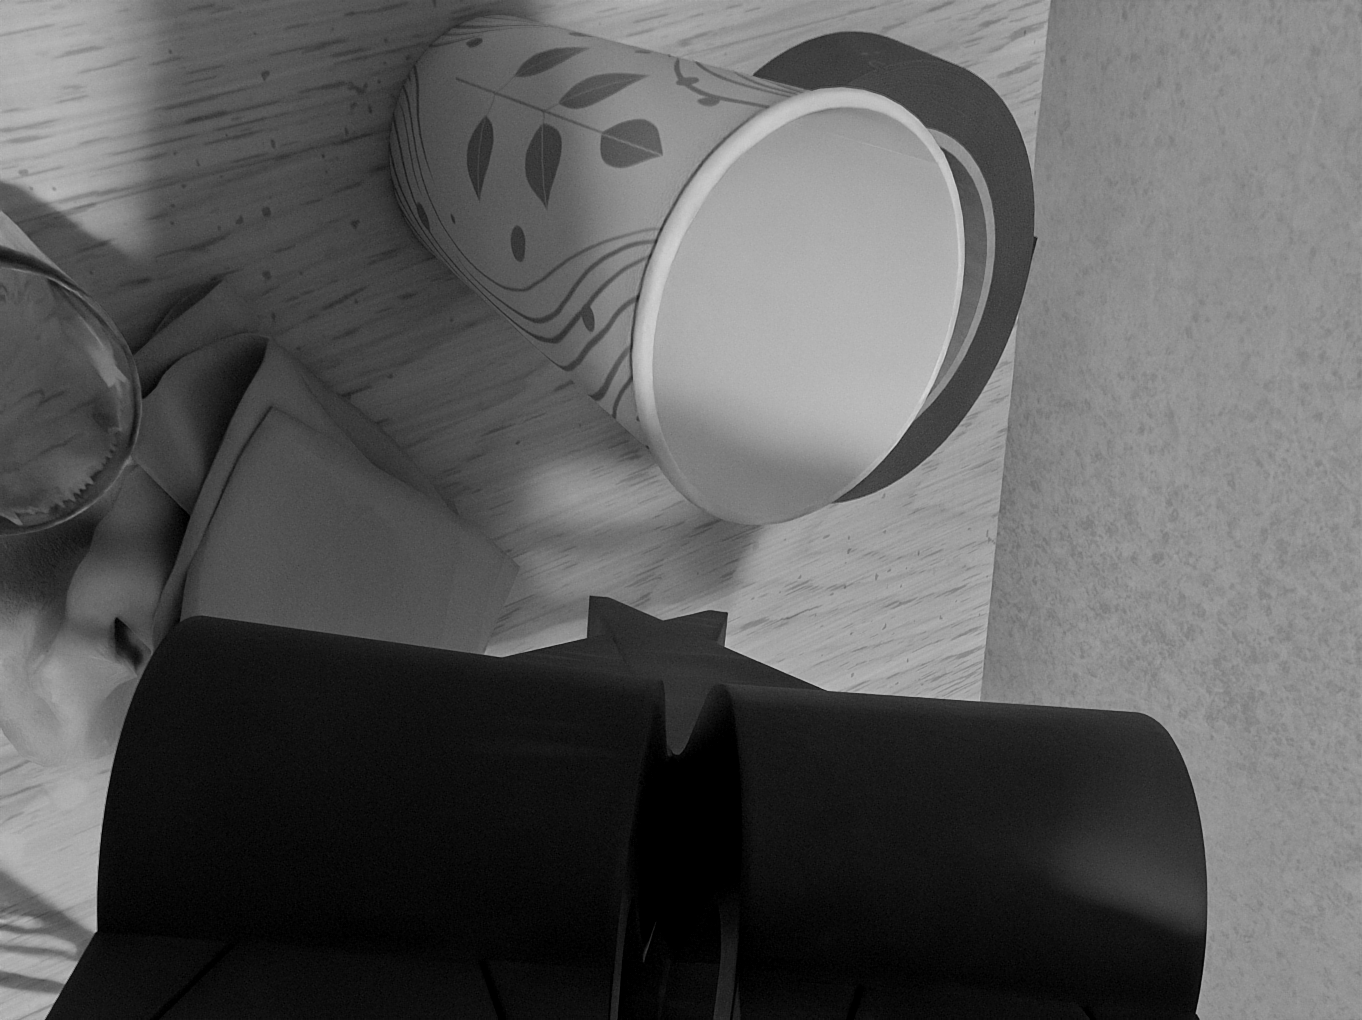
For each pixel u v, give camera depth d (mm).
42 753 373
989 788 68
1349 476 488
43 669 354
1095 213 513
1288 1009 617
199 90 327
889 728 69
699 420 361
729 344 371
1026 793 68
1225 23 450
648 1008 110
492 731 65
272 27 329
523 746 65
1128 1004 69
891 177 330
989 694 665
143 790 62
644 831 73
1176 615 566
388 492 371
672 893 84
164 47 319
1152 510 552
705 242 375
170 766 63
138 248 336
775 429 359
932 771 68
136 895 63
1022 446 585
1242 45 450
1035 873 67
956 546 561
